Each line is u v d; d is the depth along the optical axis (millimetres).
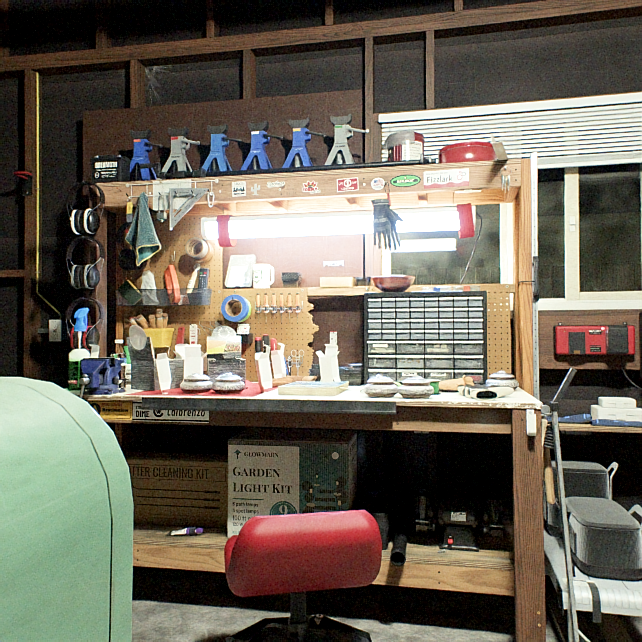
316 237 2933
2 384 204
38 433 184
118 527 204
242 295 2876
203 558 2415
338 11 3036
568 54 2816
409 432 2917
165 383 2252
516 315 2633
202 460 2745
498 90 2873
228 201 2678
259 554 1637
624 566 2041
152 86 3227
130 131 2950
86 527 187
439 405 2002
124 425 3012
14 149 3382
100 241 2815
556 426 1935
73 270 2685
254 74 3091
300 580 1709
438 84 2929
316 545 1663
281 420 2152
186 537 2487
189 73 3187
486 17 2805
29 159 3261
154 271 2962
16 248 3365
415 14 2960
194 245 2872
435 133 2831
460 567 2219
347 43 2974
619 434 2733
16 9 3398
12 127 3387
